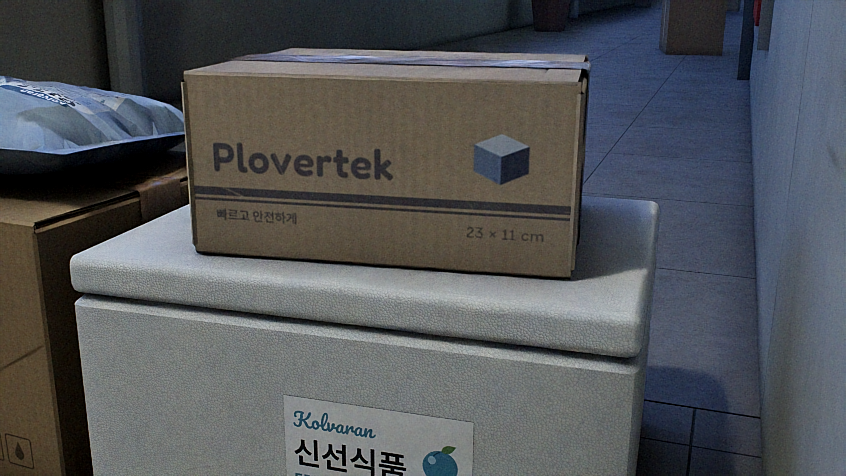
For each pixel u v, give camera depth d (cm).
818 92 55.7
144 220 68.3
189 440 57.3
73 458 64.4
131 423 58.3
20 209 62.3
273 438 55.3
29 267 59.9
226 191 54.6
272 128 52.9
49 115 64.9
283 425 54.9
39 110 65.0
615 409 48.3
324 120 52.1
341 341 52.0
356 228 53.6
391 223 53.0
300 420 54.3
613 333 47.1
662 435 74.5
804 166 60.1
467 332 49.6
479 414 50.7
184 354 55.6
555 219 50.9
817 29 61.3
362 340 51.6
